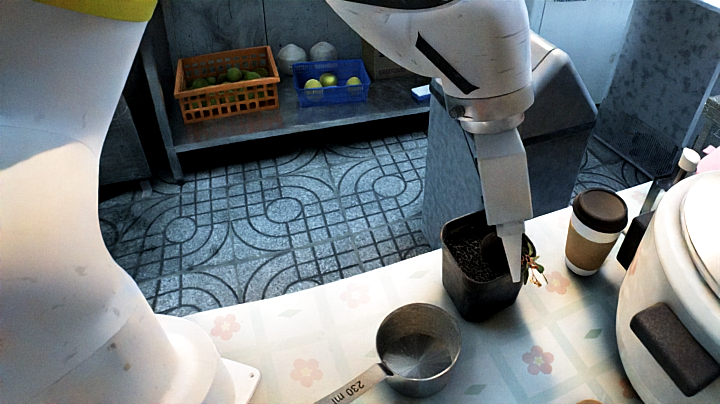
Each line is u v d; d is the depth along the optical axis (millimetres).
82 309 218
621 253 526
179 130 1565
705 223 364
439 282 511
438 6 276
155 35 1746
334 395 334
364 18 310
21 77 244
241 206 1559
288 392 367
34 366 217
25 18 235
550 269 550
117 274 233
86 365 234
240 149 1822
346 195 1695
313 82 1871
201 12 1823
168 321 332
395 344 436
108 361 242
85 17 243
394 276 509
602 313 506
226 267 1321
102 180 1377
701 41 1701
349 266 1426
